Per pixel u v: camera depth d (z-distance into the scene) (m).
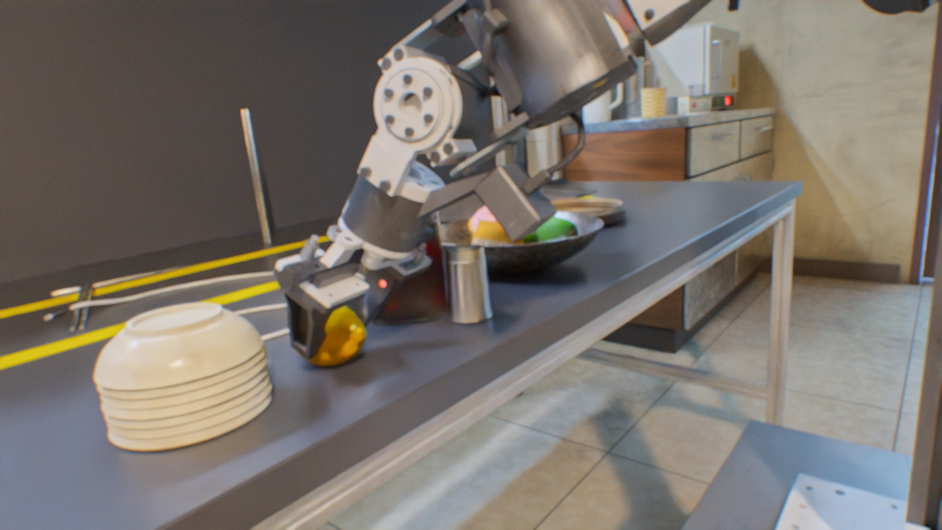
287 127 1.207
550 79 0.312
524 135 0.362
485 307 0.524
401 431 0.387
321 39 1.248
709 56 2.463
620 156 2.060
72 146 0.922
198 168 1.076
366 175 0.357
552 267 0.691
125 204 0.988
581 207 1.038
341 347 0.423
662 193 1.234
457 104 0.338
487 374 0.454
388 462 0.398
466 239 0.782
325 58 1.260
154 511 0.284
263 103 1.161
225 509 0.295
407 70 0.339
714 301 2.277
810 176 2.820
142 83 0.990
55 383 0.458
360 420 0.360
